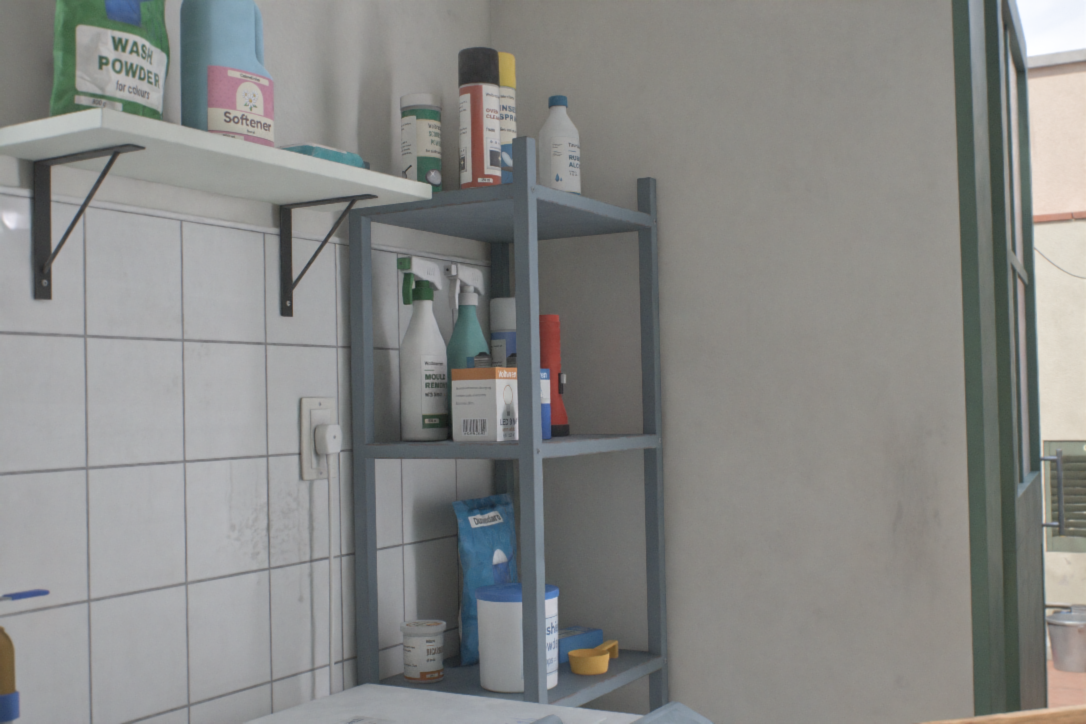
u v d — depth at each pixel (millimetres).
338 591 1812
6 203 1355
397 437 1946
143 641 1499
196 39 1471
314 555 1770
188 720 1556
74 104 1311
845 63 1914
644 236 2032
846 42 1914
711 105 2024
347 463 1840
